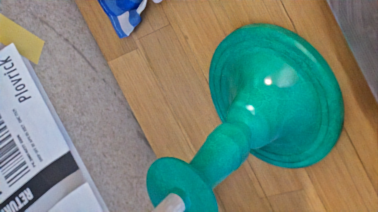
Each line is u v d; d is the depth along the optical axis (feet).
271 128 1.547
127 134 2.008
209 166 1.414
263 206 1.820
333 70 1.559
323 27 1.535
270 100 1.561
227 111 1.588
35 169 1.770
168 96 1.873
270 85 1.578
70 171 1.807
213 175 1.412
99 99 1.977
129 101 1.965
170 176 1.373
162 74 1.857
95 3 1.904
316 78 1.555
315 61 1.545
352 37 1.351
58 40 1.940
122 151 1.979
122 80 1.951
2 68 1.776
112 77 2.031
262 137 1.545
